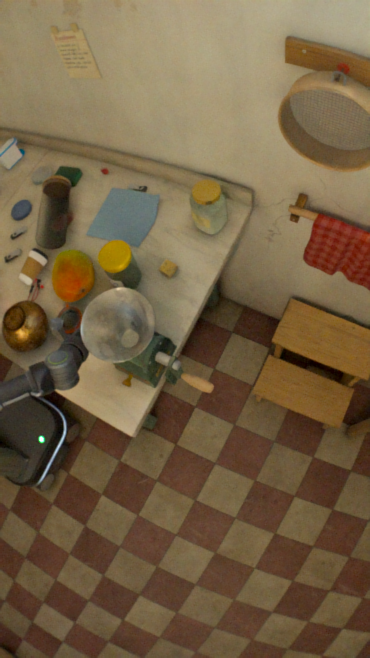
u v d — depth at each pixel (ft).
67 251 3.500
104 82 3.230
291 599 4.237
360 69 1.958
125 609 4.377
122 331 2.878
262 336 6.173
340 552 4.497
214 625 4.151
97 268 3.767
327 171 3.023
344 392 4.937
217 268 3.617
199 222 3.655
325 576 4.344
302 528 4.781
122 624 4.233
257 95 2.669
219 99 2.880
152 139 3.738
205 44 2.423
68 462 5.588
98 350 2.580
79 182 4.305
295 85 2.229
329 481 5.051
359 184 2.953
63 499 5.315
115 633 4.141
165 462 5.480
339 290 4.571
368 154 2.336
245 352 6.095
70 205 4.168
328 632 3.809
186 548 4.838
